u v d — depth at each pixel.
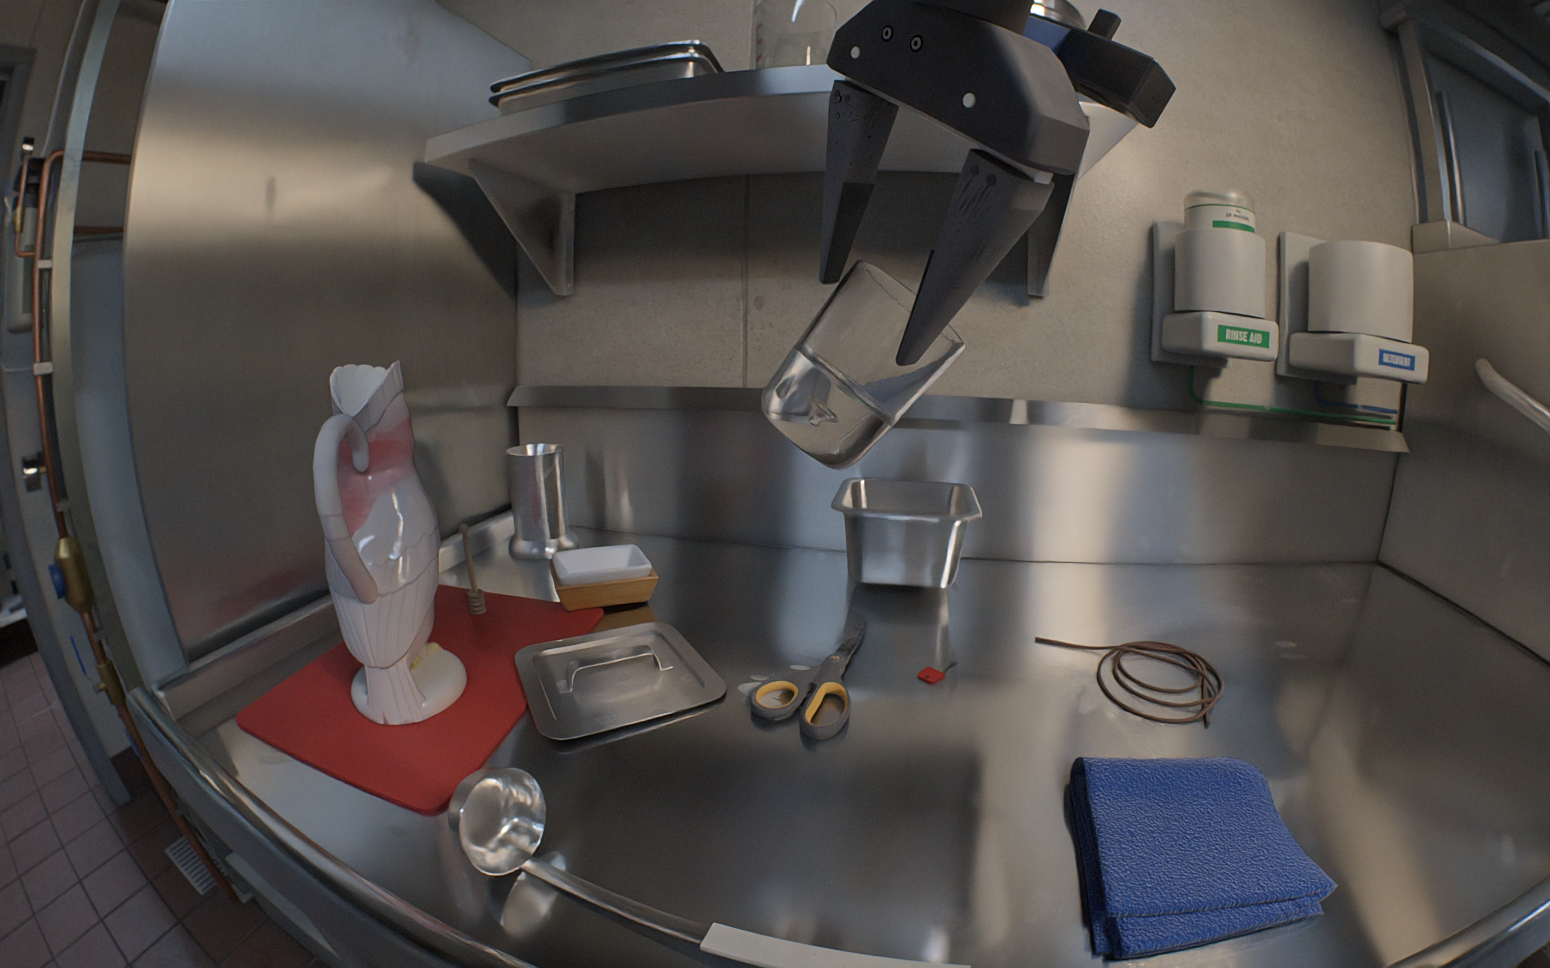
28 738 0.565
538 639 0.543
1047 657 0.534
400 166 0.583
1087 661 0.519
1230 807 0.270
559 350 0.899
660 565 0.776
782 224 0.798
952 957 0.221
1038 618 0.621
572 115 0.535
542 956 0.206
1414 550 0.583
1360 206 0.601
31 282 0.348
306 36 0.374
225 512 0.391
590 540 0.860
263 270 0.414
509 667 0.485
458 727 0.384
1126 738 0.392
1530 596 0.322
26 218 0.304
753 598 0.684
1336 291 0.534
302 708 0.353
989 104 0.173
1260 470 0.706
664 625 0.591
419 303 0.669
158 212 0.272
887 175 0.757
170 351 0.316
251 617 0.414
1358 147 0.577
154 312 0.291
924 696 0.480
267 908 0.601
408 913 0.184
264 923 0.611
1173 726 0.396
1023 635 0.584
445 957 0.167
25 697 0.691
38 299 0.353
